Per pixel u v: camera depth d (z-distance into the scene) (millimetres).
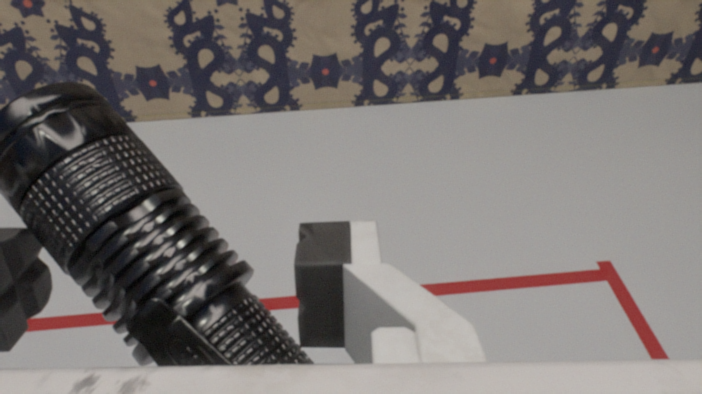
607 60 681
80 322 457
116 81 641
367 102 692
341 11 606
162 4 583
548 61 674
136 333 84
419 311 72
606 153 609
